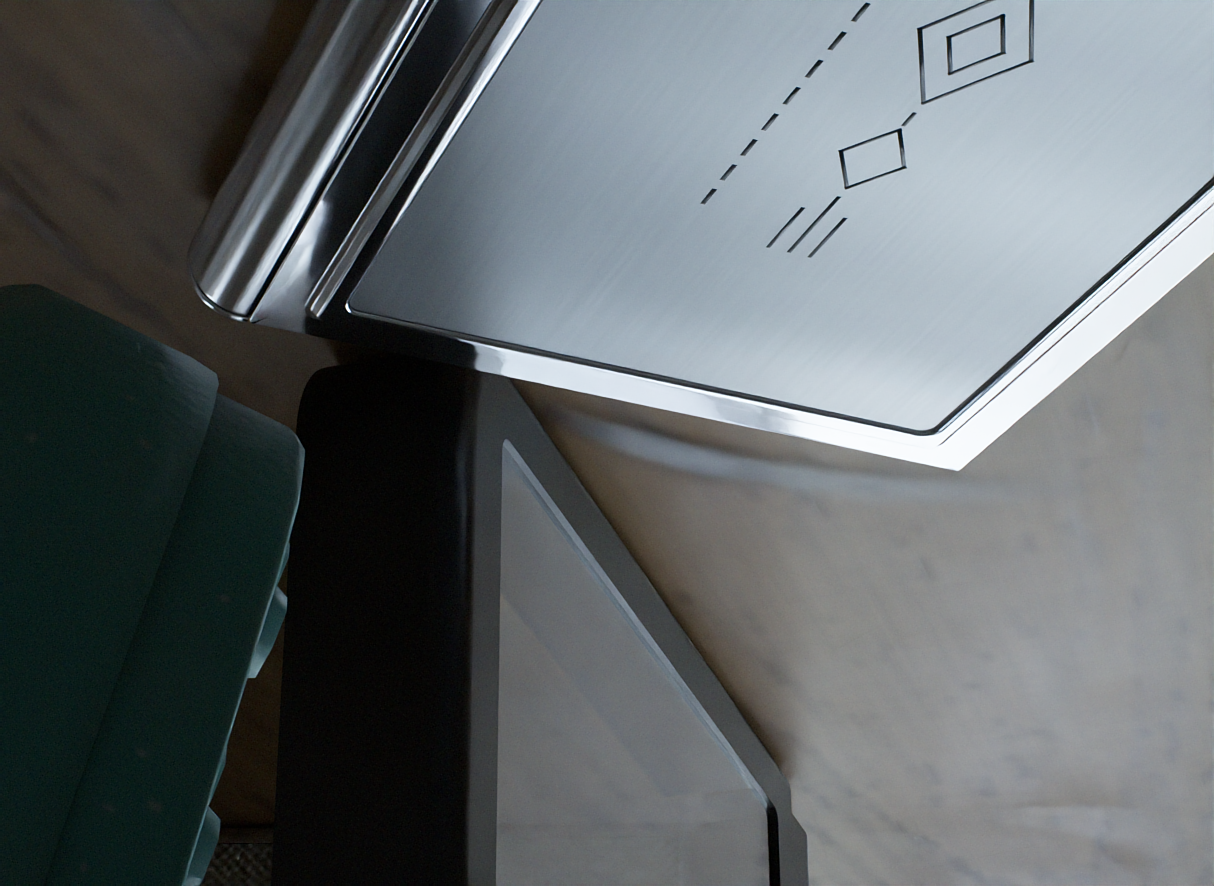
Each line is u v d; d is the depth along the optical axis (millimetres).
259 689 250
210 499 69
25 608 63
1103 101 147
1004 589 229
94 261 178
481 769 171
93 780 61
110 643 63
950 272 164
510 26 140
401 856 164
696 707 235
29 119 163
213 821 64
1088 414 200
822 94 146
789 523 217
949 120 149
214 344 189
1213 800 281
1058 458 206
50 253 177
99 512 66
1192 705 255
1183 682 250
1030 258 162
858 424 181
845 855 297
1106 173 153
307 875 166
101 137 165
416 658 171
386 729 169
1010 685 250
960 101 147
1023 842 293
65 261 178
